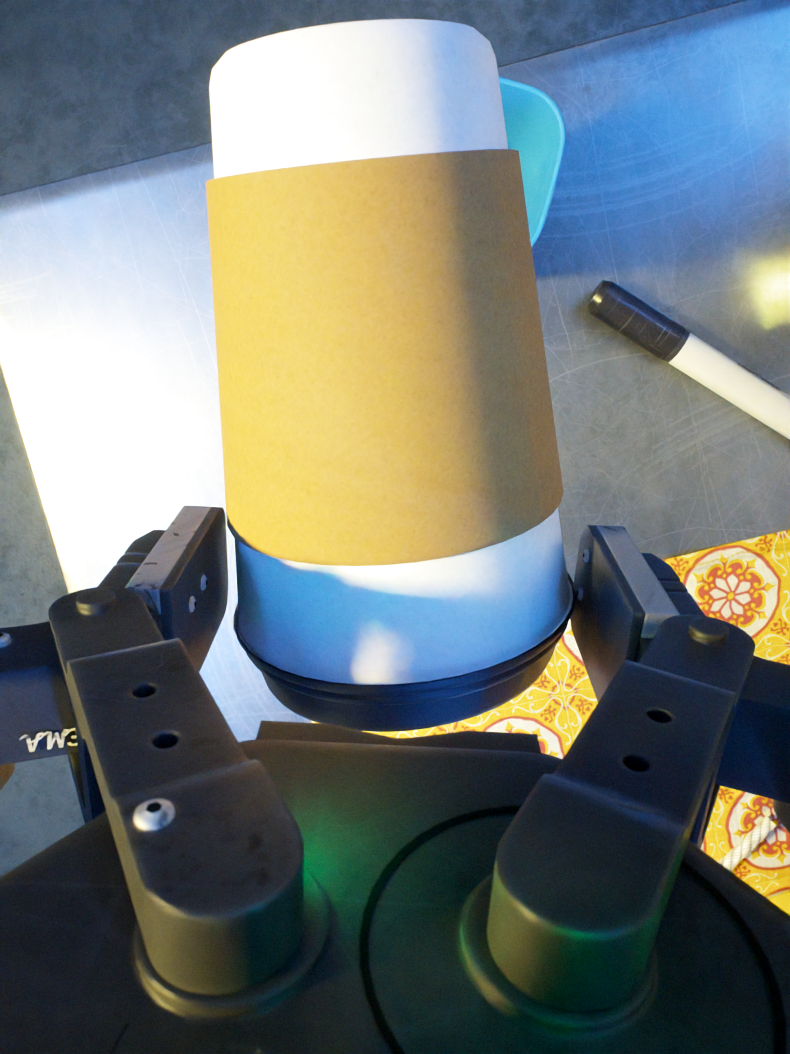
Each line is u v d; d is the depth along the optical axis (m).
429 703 0.135
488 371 0.121
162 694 0.083
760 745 0.107
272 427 0.124
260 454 0.127
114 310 0.411
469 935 0.064
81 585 0.430
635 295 0.406
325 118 0.109
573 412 0.415
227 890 0.058
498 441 0.125
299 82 0.108
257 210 0.115
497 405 0.124
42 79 1.209
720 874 0.073
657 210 0.401
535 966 0.058
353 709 0.137
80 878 0.069
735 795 0.436
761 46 0.391
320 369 0.118
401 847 0.073
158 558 0.126
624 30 1.189
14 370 0.415
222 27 1.196
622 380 0.412
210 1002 0.058
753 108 0.394
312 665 0.135
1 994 0.059
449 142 0.113
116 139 1.218
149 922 0.058
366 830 0.075
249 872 0.059
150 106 1.211
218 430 0.418
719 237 0.402
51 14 1.197
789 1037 0.059
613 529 0.146
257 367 0.123
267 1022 0.058
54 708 0.107
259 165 0.114
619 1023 0.059
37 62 1.206
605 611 0.132
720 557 0.421
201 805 0.065
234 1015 0.058
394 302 0.114
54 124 1.217
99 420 0.418
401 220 0.111
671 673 0.092
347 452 0.120
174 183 0.402
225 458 0.139
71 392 0.417
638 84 0.394
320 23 1.193
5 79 1.210
